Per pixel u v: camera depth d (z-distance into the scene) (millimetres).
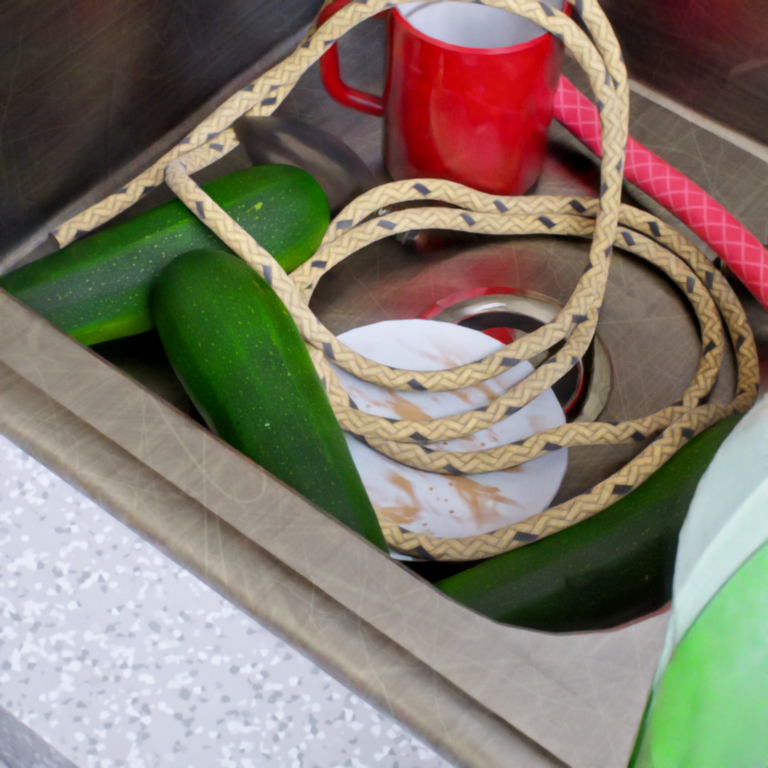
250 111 822
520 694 469
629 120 861
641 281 796
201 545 493
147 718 464
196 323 692
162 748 459
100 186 820
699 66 849
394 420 715
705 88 854
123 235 740
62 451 511
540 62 759
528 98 772
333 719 465
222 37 845
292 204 757
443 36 830
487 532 696
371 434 715
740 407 720
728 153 849
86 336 737
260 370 675
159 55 814
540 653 477
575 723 464
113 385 529
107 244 737
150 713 465
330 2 809
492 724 462
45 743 461
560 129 856
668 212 824
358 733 463
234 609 485
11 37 731
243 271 709
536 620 650
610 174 775
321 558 493
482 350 752
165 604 485
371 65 880
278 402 667
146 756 457
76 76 775
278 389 671
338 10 783
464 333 756
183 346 694
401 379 733
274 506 504
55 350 536
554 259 803
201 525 497
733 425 685
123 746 459
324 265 772
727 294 781
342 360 731
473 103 765
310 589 486
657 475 676
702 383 749
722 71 842
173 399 746
